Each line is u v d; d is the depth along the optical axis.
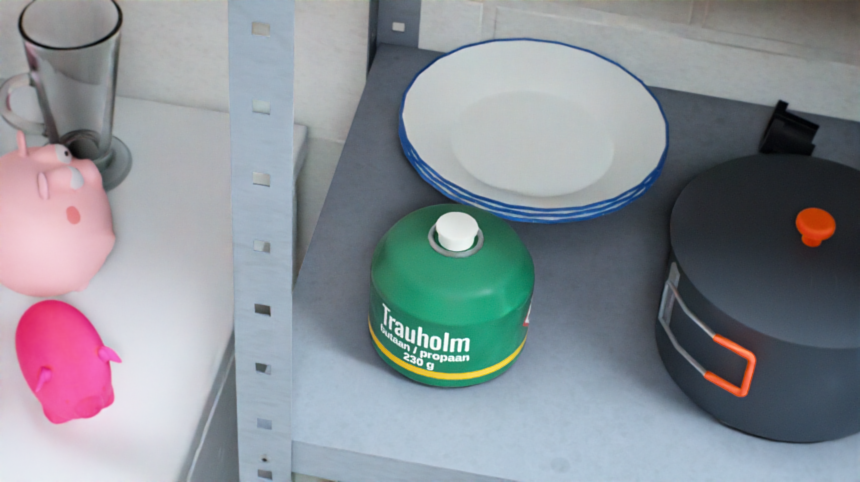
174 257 1.333
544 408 1.118
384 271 1.101
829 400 1.077
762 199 1.133
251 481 1.113
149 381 1.235
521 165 1.278
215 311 1.292
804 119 1.320
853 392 1.076
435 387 1.126
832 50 1.344
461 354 1.100
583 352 1.158
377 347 1.135
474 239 1.107
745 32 1.347
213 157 1.425
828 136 1.352
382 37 1.405
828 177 1.156
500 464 1.081
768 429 1.099
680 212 1.121
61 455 1.178
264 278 0.988
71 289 1.270
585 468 1.082
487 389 1.128
